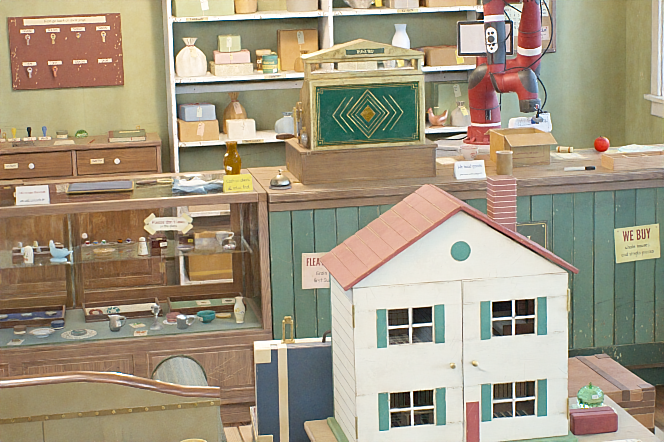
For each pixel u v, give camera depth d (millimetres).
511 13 8258
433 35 8212
